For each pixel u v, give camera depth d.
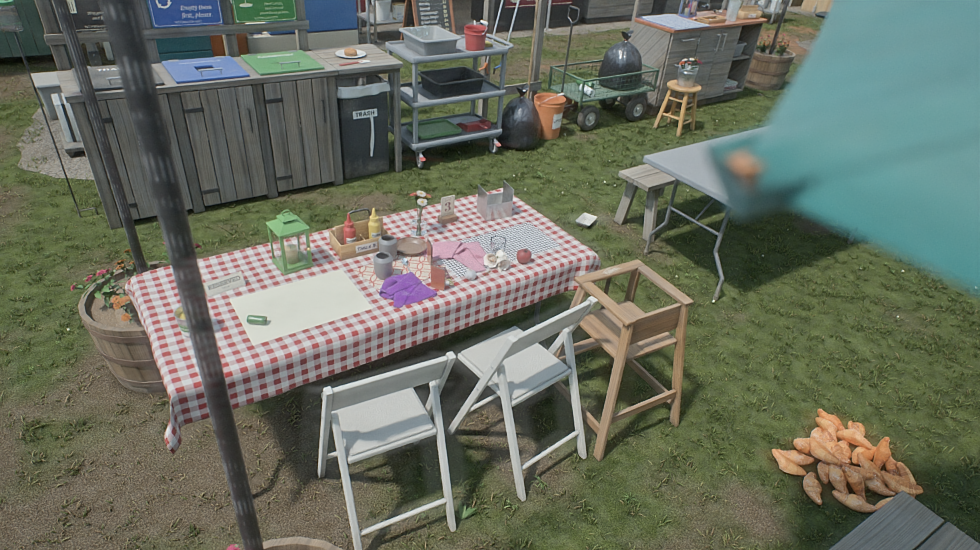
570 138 6.111
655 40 6.488
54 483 2.564
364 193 4.860
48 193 4.531
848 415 3.180
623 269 2.839
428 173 5.238
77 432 2.782
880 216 0.203
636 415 3.079
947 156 0.207
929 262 0.194
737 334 3.675
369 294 2.520
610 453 2.870
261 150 4.474
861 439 2.929
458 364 3.302
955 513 2.731
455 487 2.662
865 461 2.848
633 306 2.974
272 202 4.642
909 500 2.191
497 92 5.342
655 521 2.589
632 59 6.249
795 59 9.290
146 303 2.373
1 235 4.041
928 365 3.555
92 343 3.261
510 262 2.730
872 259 4.510
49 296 3.559
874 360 3.531
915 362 3.569
